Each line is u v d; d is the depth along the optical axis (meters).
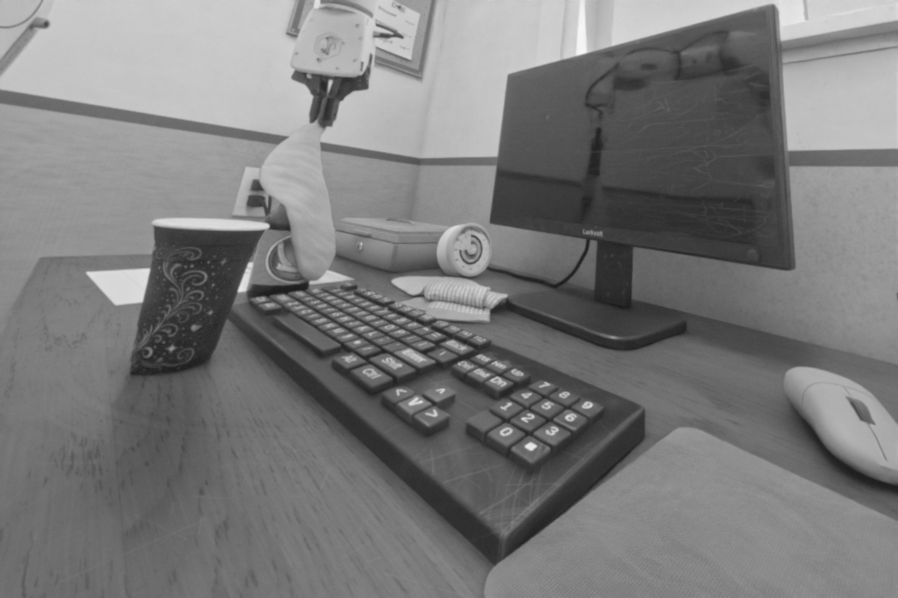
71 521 0.168
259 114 0.963
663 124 0.538
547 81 0.729
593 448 0.224
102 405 0.251
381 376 0.282
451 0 1.415
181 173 0.846
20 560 0.150
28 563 0.149
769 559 0.175
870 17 0.549
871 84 0.562
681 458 0.243
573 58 0.696
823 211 0.561
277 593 0.146
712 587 0.159
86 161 0.746
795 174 0.594
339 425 0.252
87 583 0.144
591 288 0.767
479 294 0.532
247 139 0.940
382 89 1.210
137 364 0.293
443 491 0.191
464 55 1.269
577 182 0.620
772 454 0.262
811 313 0.541
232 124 0.921
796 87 0.623
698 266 0.650
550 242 0.859
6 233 0.671
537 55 1.016
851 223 0.537
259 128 0.960
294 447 0.227
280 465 0.212
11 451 0.205
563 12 0.994
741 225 0.438
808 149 0.592
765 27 0.473
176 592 0.143
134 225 0.786
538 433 0.227
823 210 0.561
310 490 0.197
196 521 0.173
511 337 0.444
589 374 0.363
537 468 0.205
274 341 0.345
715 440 0.266
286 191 0.502
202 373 0.303
